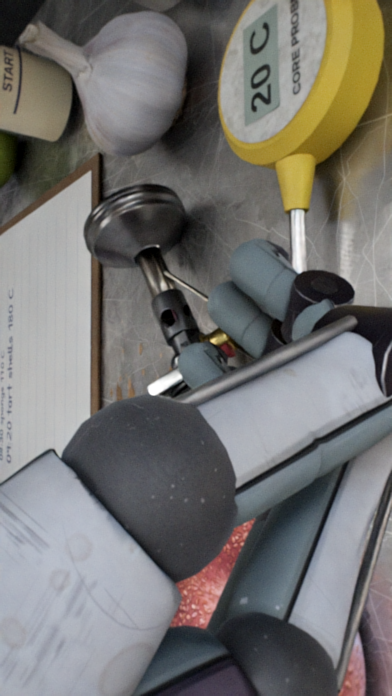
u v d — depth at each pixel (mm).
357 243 179
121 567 55
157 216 234
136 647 55
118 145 256
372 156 175
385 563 167
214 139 243
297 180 181
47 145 410
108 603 53
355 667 163
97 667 52
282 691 63
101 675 52
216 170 241
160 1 264
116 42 232
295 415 70
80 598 52
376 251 173
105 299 325
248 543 127
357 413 72
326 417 71
